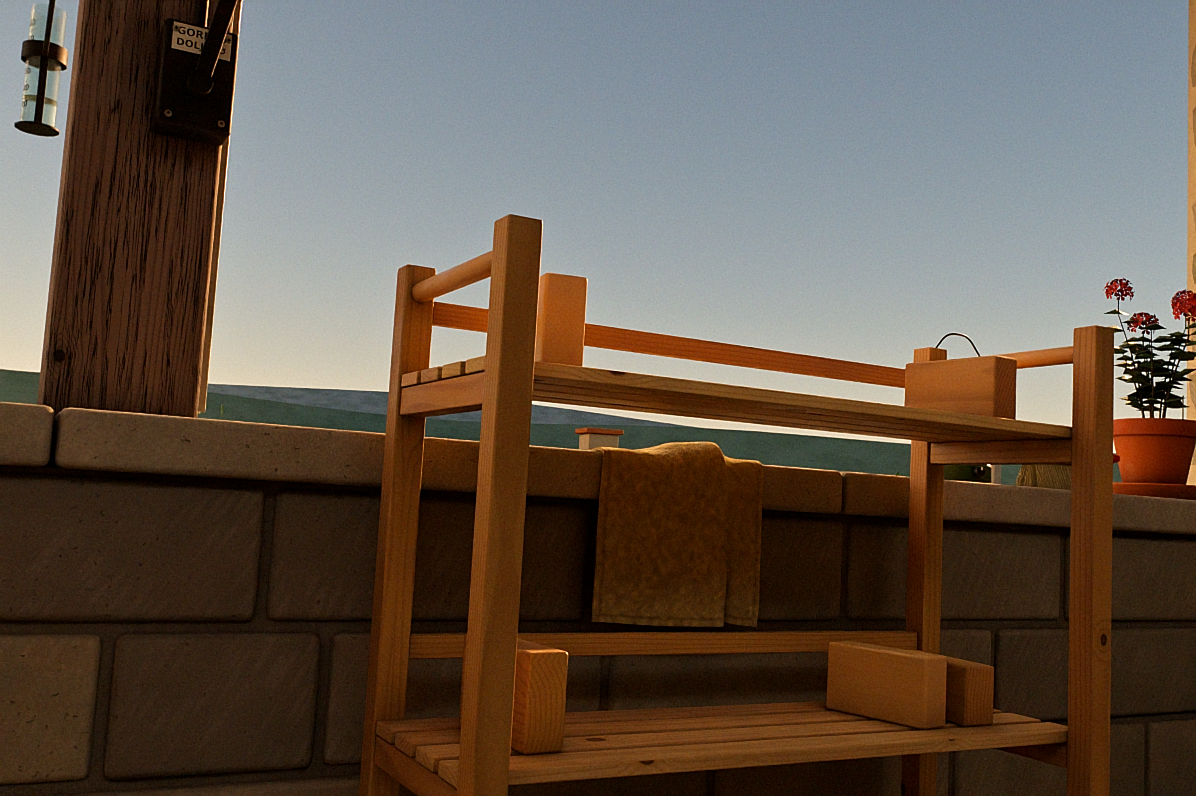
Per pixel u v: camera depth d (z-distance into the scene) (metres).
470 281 1.063
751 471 1.463
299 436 1.189
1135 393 2.169
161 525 1.138
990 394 1.347
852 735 1.206
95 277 1.212
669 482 1.393
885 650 1.309
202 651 1.149
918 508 1.544
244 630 1.181
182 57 1.220
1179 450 2.061
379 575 1.173
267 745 1.175
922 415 1.225
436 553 1.279
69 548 1.096
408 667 1.257
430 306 1.201
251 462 1.163
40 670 1.081
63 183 1.228
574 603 1.361
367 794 1.140
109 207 1.223
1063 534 1.802
